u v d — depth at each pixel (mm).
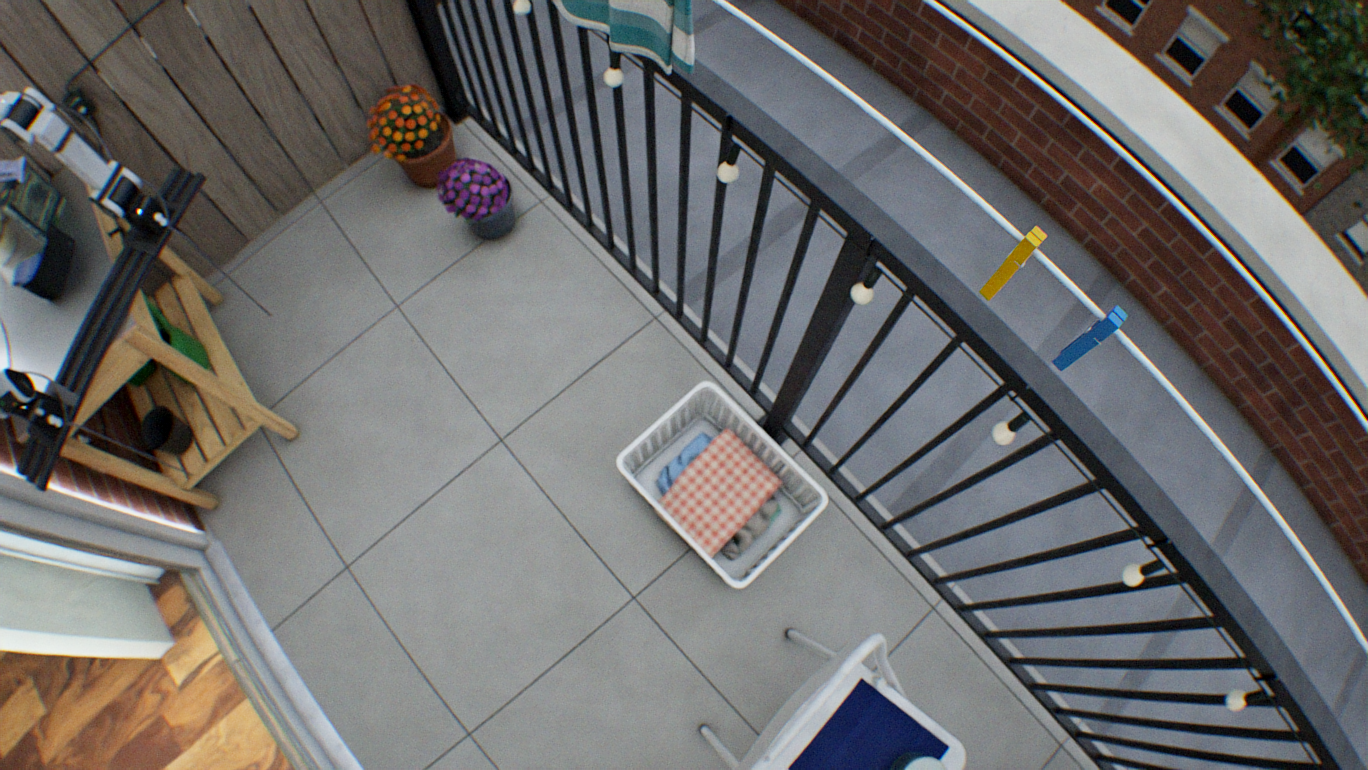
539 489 1905
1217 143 1729
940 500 1380
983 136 2274
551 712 1699
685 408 1832
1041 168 2152
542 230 2193
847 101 2415
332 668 1715
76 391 1099
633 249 1908
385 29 1882
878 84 2454
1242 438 1980
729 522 1794
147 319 1299
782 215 2225
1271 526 1870
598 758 1659
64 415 1066
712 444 1869
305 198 2172
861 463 1944
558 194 2107
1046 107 1961
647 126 1311
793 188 2266
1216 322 1899
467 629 1768
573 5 831
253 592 1777
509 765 1646
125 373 1260
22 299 1198
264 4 1512
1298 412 1771
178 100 1525
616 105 1351
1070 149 1994
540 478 1916
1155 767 1290
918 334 2087
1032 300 2140
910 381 2032
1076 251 2214
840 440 1967
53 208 1247
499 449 1942
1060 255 2206
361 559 1824
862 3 2270
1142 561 1840
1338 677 1669
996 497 1911
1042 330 2102
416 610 1781
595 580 1822
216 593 1707
